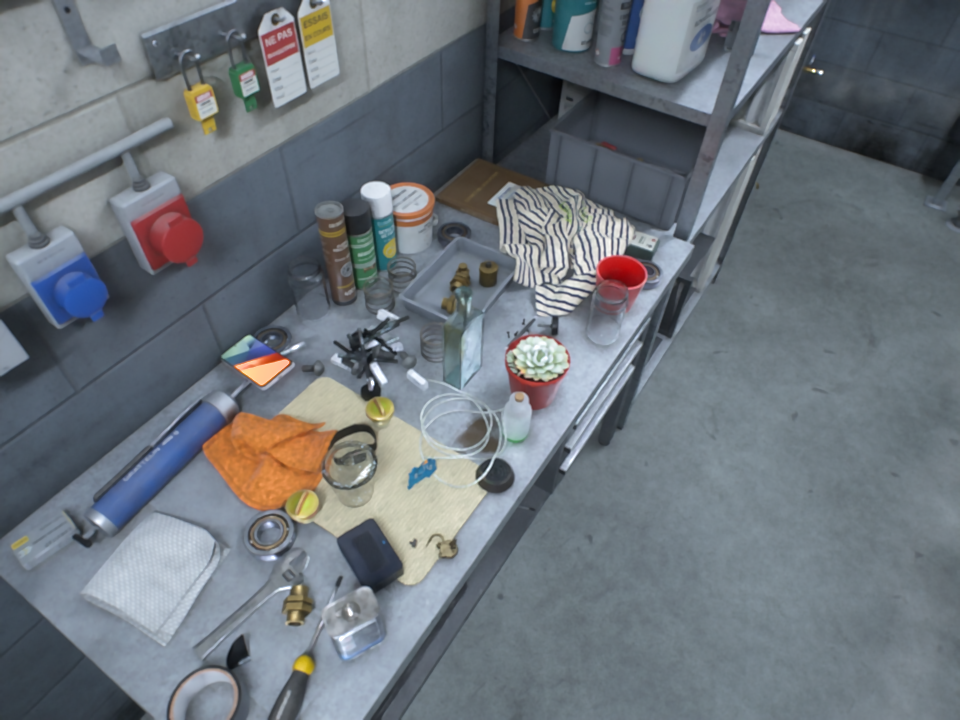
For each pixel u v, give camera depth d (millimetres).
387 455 1161
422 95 1479
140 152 956
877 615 1865
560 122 1768
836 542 2009
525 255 1495
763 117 2057
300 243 1346
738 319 2639
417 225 1467
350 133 1328
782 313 2672
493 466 1141
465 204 1645
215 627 961
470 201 1654
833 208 3172
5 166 811
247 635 955
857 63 3251
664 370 2444
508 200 1655
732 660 1769
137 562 996
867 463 2205
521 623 1811
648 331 1897
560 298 1413
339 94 1252
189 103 957
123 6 847
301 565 1016
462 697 1683
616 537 1992
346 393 1248
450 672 1721
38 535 1023
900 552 1996
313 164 1276
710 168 1476
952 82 3087
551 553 1950
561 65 1524
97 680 1411
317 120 1233
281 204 1250
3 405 948
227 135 1073
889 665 1776
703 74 1521
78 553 1027
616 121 1932
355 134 1343
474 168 1753
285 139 1185
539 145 1998
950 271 2890
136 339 1098
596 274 1378
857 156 3494
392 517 1082
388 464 1149
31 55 782
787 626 1835
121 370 1100
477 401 1249
